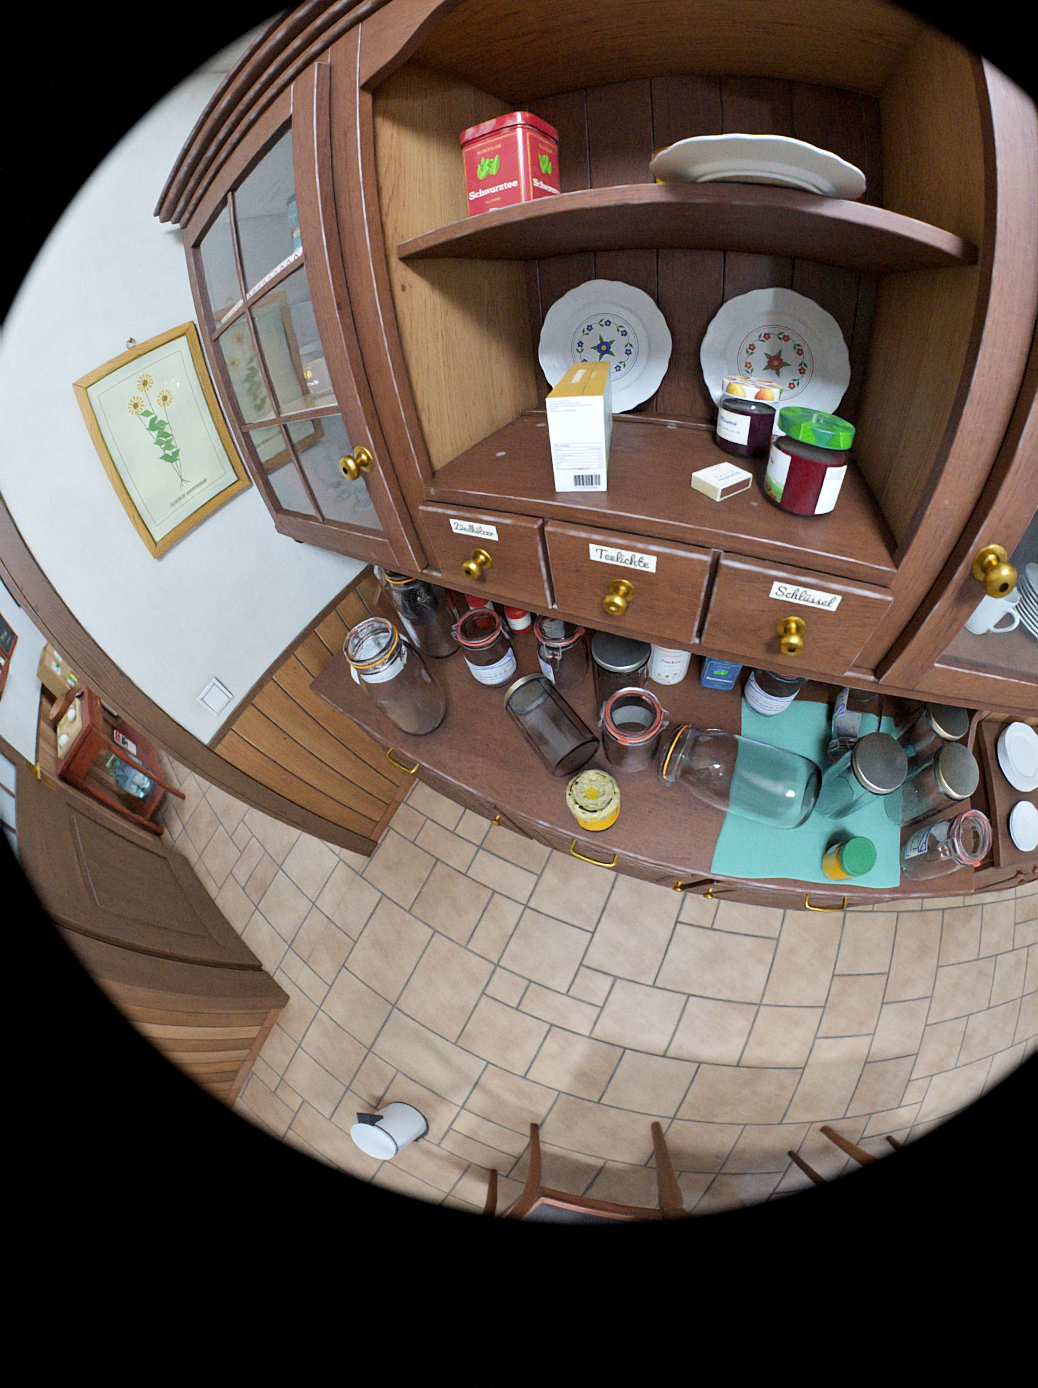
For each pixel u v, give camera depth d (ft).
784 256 1.078
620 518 1.076
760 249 1.031
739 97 0.615
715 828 1.848
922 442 0.783
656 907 3.403
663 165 0.521
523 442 1.549
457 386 1.372
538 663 2.867
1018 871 1.219
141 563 1.290
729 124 0.735
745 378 1.289
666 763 1.942
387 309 0.878
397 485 1.316
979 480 0.574
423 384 1.197
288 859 3.394
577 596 1.277
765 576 0.946
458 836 4.136
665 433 1.563
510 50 0.415
